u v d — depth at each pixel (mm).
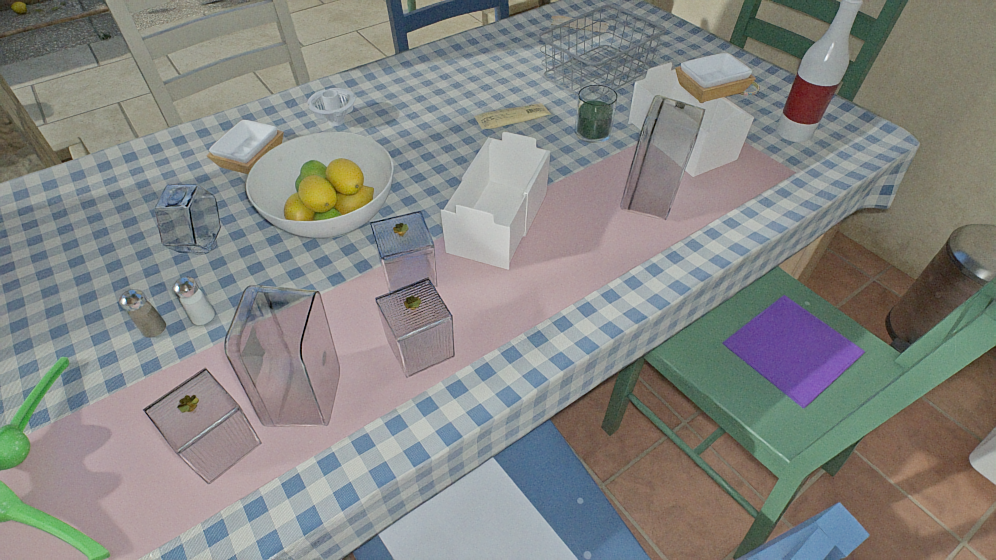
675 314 1002
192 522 724
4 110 1334
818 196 1118
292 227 951
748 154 1213
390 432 804
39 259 1021
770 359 1233
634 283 981
